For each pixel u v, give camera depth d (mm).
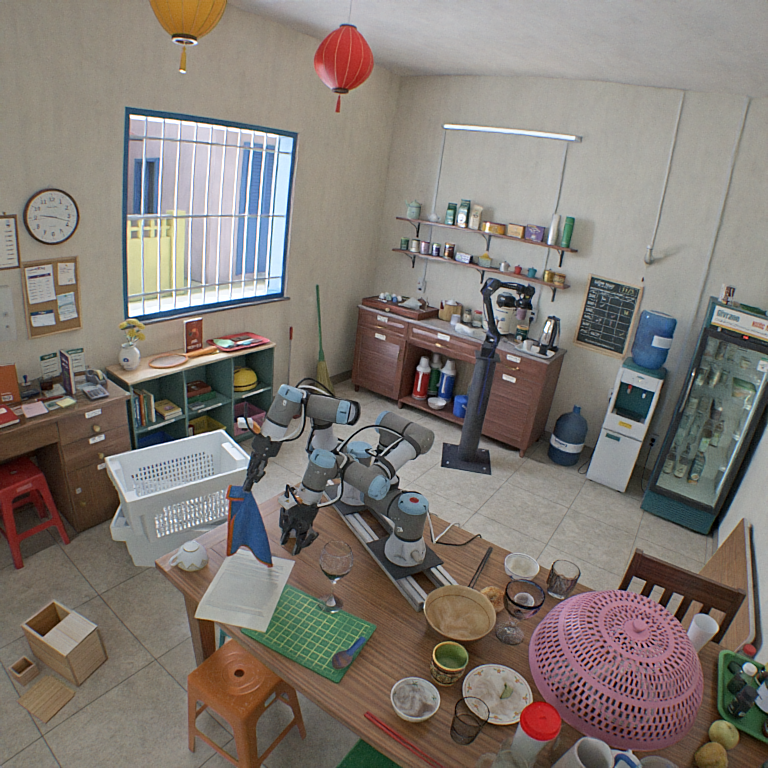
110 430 2338
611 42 2363
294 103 3208
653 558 1479
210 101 2672
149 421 2857
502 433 3888
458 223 3997
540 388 3603
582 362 3851
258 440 1239
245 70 2773
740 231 2909
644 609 1205
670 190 3105
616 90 3091
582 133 3333
